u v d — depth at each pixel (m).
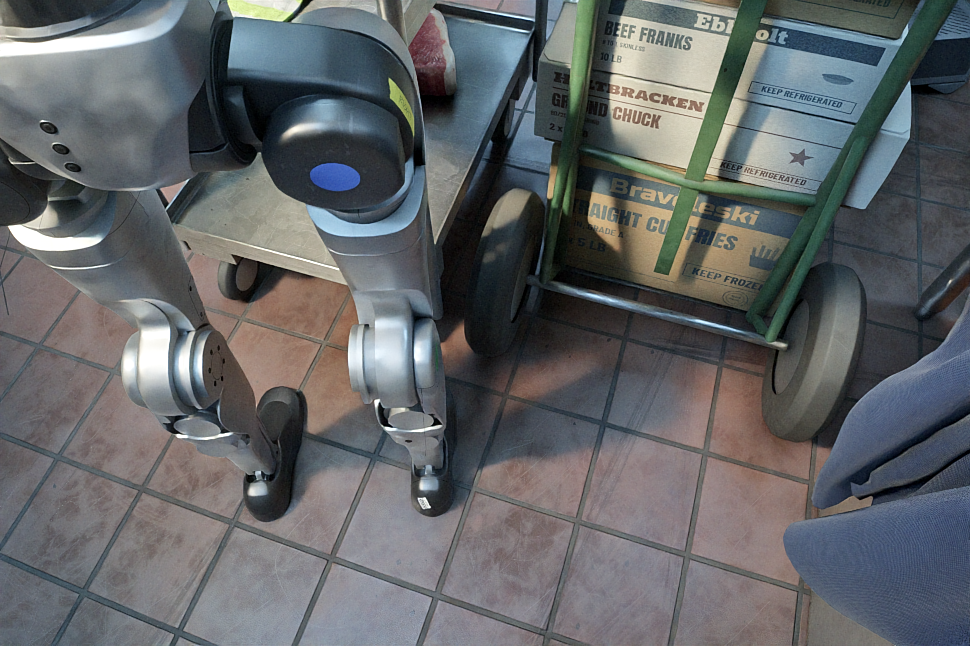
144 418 1.036
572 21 0.866
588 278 1.154
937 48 1.274
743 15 0.656
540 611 0.882
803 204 0.845
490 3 1.563
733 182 0.898
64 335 1.118
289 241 0.956
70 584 0.909
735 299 1.092
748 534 0.927
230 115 0.370
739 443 0.996
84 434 1.024
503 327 0.934
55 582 0.910
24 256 1.207
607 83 0.826
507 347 1.025
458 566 0.914
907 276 1.143
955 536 0.366
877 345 1.075
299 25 0.375
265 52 0.364
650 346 1.083
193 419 0.715
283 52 0.366
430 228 0.806
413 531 0.940
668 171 0.865
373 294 0.602
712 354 1.073
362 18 0.405
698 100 0.805
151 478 0.986
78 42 0.303
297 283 1.162
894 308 1.111
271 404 1.015
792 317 0.976
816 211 0.846
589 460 0.988
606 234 1.061
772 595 0.884
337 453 1.001
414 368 0.642
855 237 1.189
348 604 0.891
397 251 0.523
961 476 0.445
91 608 0.892
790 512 0.941
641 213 0.997
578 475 0.976
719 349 1.078
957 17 1.349
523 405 1.035
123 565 0.921
